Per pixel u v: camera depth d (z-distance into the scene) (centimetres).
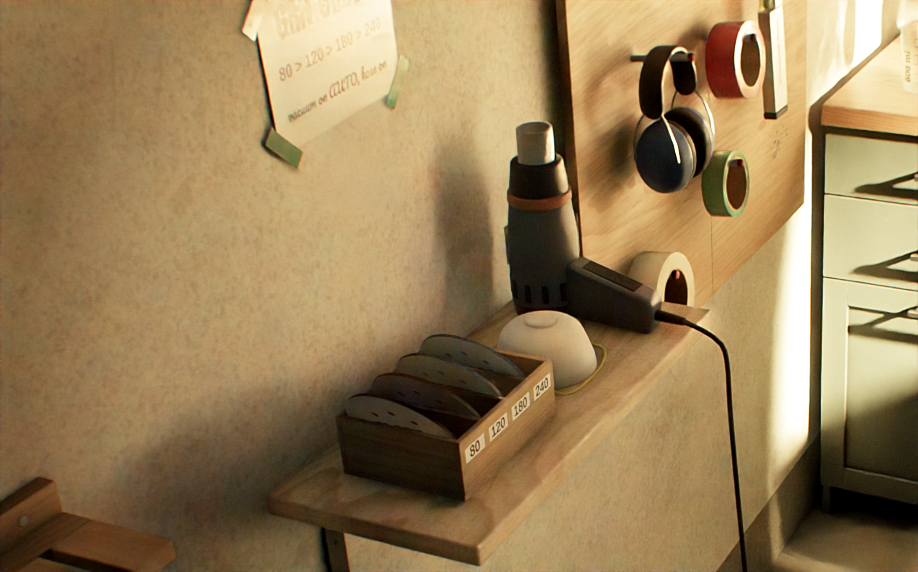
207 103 142.8
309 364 163.5
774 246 285.0
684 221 238.0
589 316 191.2
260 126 149.9
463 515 155.7
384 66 165.8
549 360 169.3
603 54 204.4
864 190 291.5
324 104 157.8
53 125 127.2
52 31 125.6
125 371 139.3
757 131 258.9
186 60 139.5
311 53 154.5
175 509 148.6
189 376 147.0
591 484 231.6
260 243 152.9
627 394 176.2
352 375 170.8
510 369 165.8
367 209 167.9
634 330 189.2
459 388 164.5
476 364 167.7
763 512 305.6
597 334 189.6
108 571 126.2
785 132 270.9
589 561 235.9
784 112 250.1
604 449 233.6
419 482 159.4
